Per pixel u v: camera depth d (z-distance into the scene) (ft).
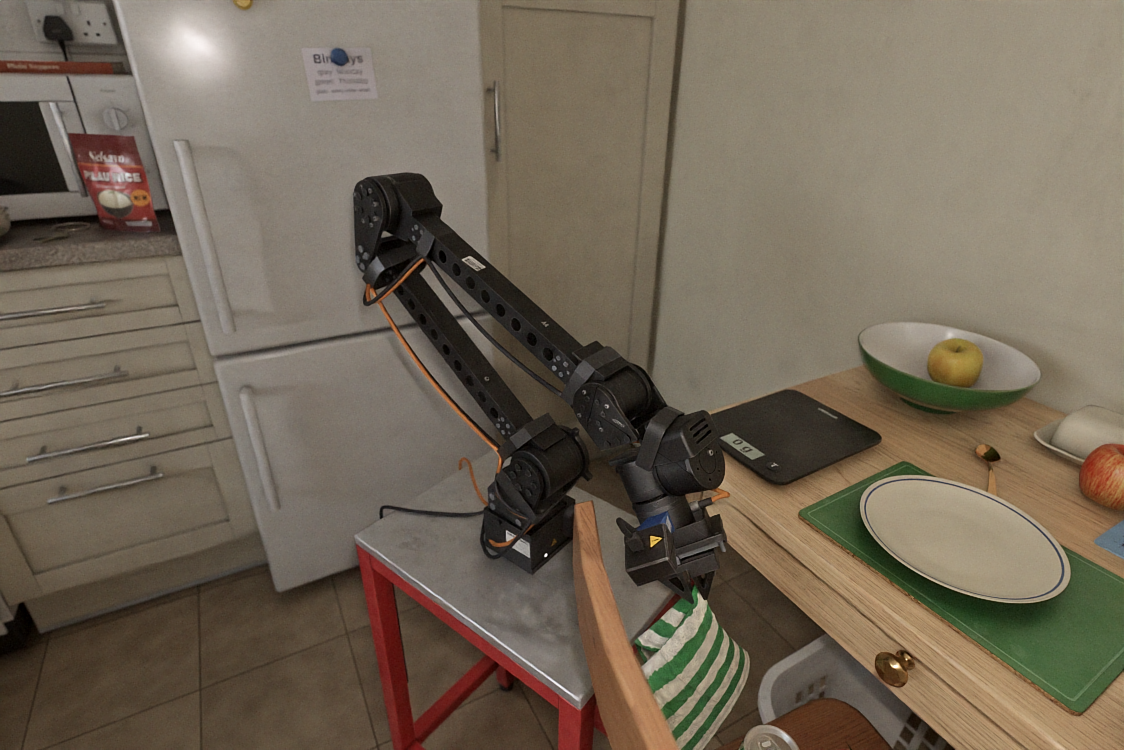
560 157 4.967
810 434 2.757
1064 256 3.059
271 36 3.383
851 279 4.157
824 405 3.000
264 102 3.493
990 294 3.400
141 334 3.992
